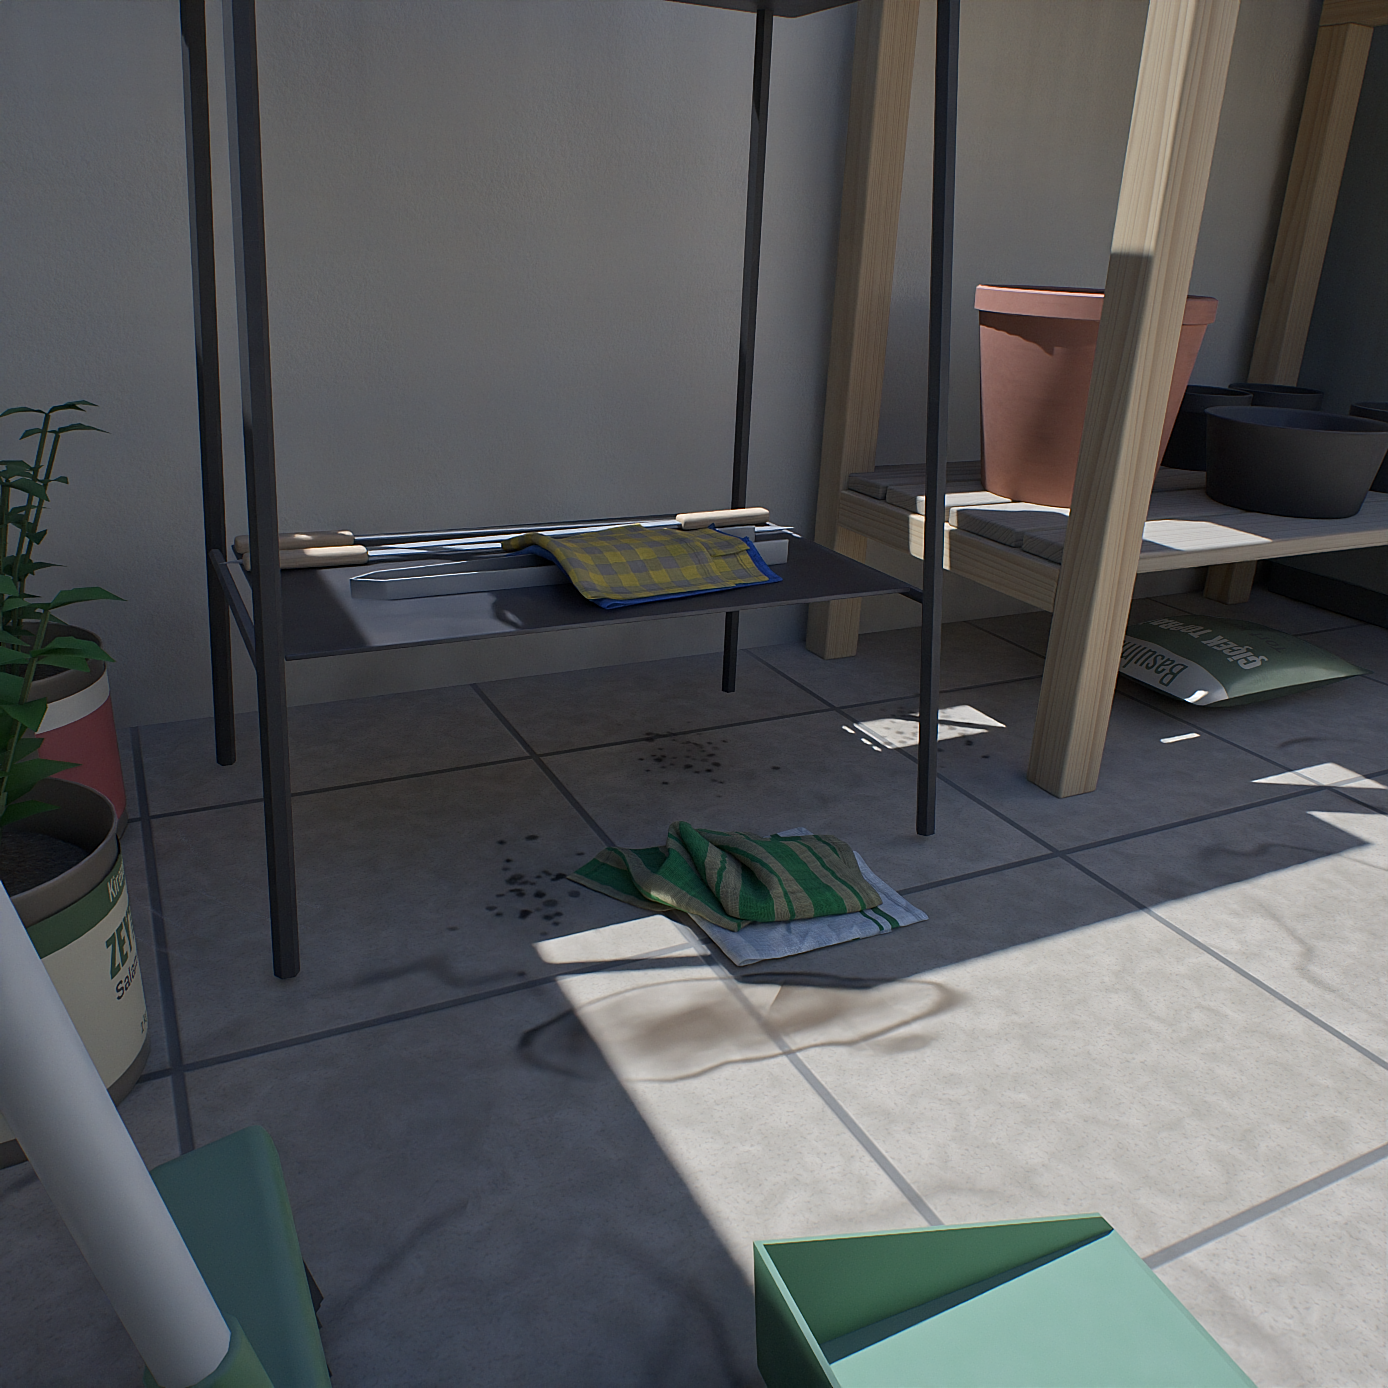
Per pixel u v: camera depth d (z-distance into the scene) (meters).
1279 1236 0.574
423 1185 0.584
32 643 0.911
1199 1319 0.527
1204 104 0.836
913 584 1.457
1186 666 1.211
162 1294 0.302
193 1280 0.312
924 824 0.935
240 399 1.038
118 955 0.613
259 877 0.852
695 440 1.253
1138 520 0.952
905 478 1.258
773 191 1.195
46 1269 0.527
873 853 0.924
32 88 0.894
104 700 0.861
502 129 1.057
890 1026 0.719
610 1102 0.646
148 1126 0.613
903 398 1.354
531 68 1.050
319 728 1.109
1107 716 1.018
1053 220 1.362
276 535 0.656
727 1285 0.535
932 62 1.223
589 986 0.745
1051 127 1.316
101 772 0.860
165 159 0.949
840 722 1.175
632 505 1.247
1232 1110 0.659
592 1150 0.611
